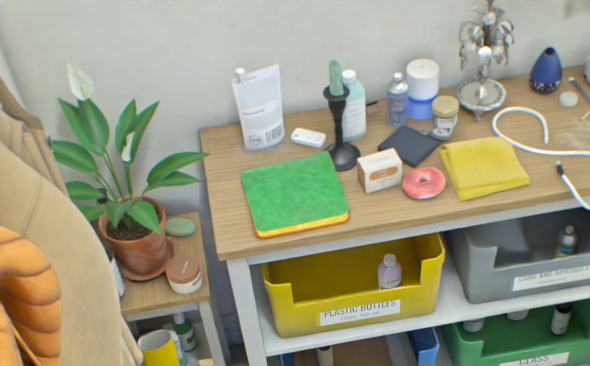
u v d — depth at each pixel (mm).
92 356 1511
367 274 2256
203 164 2146
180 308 2079
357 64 1994
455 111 1958
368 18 1905
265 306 2226
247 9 1838
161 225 1977
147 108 1870
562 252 2182
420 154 1927
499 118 2002
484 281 2105
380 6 1887
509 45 2025
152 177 1914
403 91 1928
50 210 1307
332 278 2256
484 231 2318
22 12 1758
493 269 2081
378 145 1956
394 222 1830
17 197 1257
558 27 2009
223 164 1974
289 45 1924
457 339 2328
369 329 2158
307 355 2533
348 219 1835
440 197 1861
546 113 2001
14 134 1238
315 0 1849
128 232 1998
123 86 1933
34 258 1138
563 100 2006
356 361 2508
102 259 1433
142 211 1857
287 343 2150
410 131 1975
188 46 1883
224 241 1828
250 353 2125
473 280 2103
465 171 1887
